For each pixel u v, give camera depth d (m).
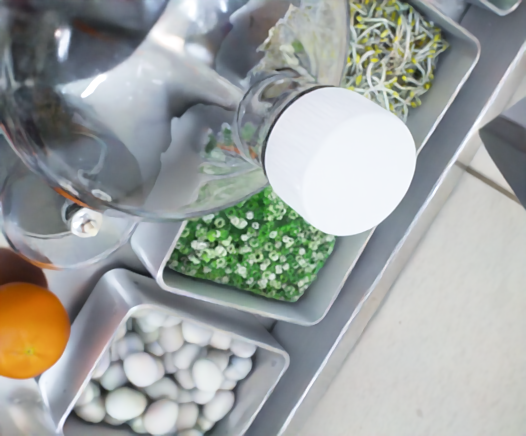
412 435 0.616
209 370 0.632
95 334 0.596
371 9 0.581
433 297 0.639
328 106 0.273
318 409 0.689
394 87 0.634
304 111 0.277
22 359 0.561
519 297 0.586
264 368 0.683
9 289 0.564
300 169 0.268
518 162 0.065
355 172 0.275
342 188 0.275
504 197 0.620
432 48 0.619
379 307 0.675
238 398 0.693
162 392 0.647
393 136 0.276
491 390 0.580
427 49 0.618
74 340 0.613
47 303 0.567
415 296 0.652
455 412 0.596
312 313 0.668
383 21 0.589
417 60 0.623
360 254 0.651
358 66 0.586
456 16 0.665
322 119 0.269
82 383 0.587
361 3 0.583
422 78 0.637
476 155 0.650
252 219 0.618
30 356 0.562
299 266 0.674
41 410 0.649
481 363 0.592
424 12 0.614
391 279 0.655
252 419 0.675
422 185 0.645
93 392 0.615
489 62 0.633
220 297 0.614
